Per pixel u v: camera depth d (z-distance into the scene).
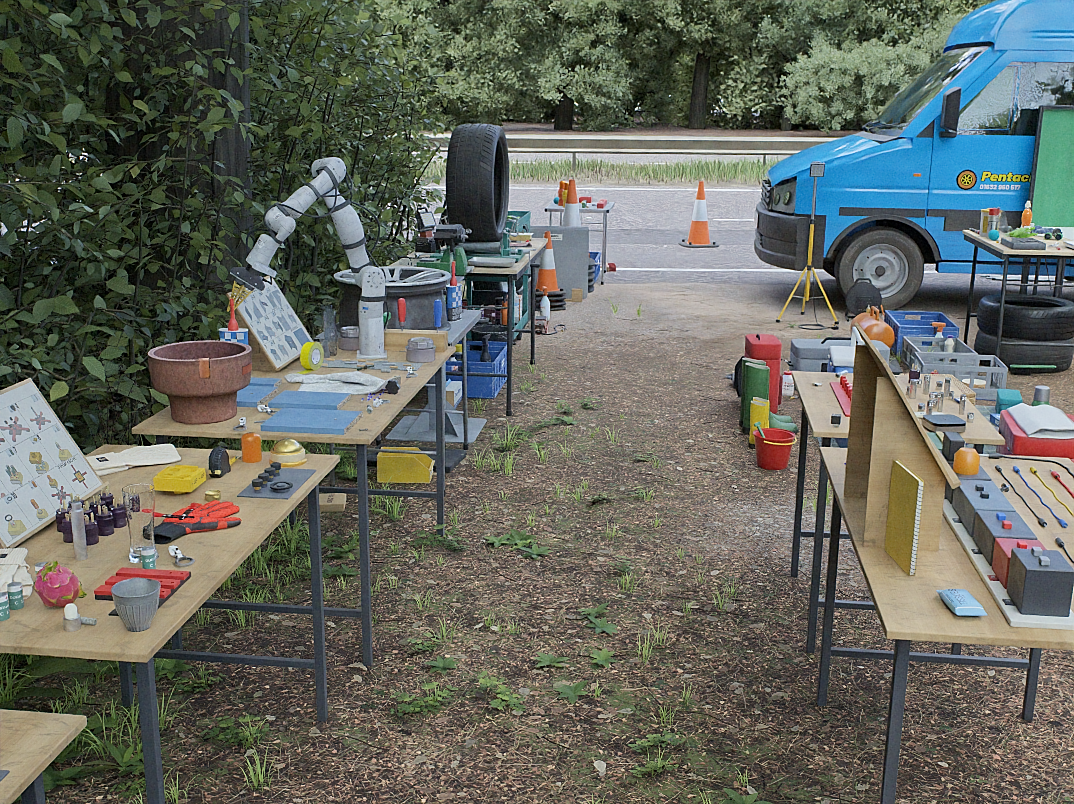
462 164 6.244
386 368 4.236
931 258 9.908
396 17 11.524
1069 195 9.040
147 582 2.201
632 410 6.643
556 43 35.169
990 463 3.217
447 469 5.519
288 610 3.646
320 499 5.042
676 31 36.818
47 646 2.106
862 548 2.602
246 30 5.698
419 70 34.418
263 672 3.604
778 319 9.271
